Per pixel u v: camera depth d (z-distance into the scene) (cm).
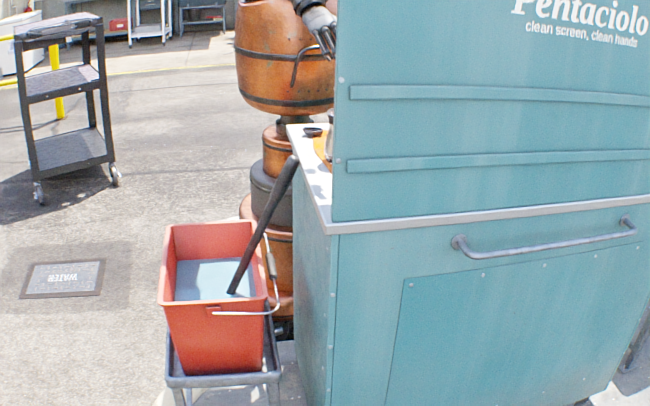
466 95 80.4
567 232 98.9
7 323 185.3
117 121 422.5
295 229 134.7
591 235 101.0
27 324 186.9
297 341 148.7
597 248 103.3
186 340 106.9
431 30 75.2
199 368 112.0
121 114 440.0
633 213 101.4
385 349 102.6
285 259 172.2
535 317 108.1
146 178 319.2
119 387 163.6
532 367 116.8
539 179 91.3
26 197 290.9
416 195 87.6
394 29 74.2
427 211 89.4
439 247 93.4
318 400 115.7
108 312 200.8
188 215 278.4
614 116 88.7
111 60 665.0
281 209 169.3
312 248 108.9
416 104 80.2
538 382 120.8
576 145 89.7
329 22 90.6
